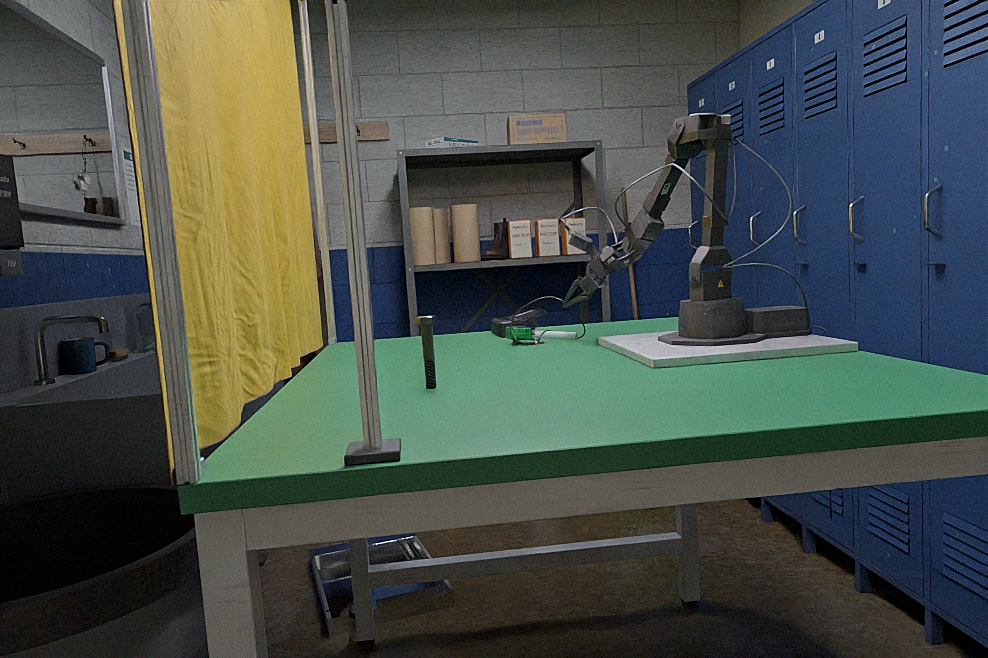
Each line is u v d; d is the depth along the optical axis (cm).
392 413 103.1
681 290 380.5
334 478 76.2
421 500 78.5
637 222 159.1
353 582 208.2
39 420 153.6
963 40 166.3
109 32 254.7
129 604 104.1
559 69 362.1
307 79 197.4
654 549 217.9
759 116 261.9
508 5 356.2
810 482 83.6
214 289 94.6
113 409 155.2
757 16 352.5
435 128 357.6
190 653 117.6
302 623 227.1
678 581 224.9
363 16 348.6
